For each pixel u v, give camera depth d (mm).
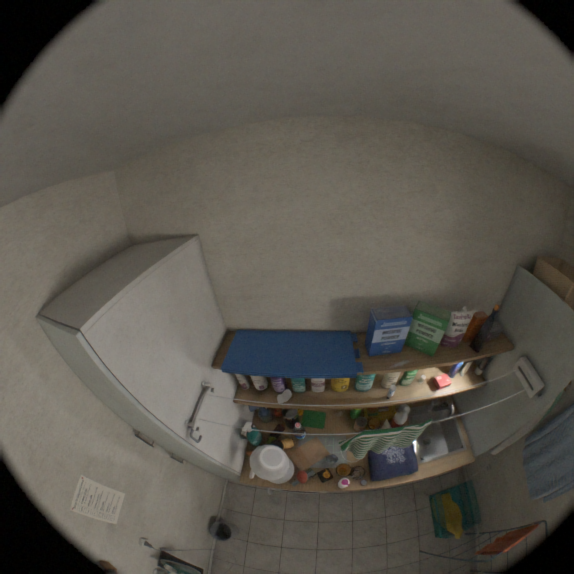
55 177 250
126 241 721
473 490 815
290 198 648
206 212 680
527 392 482
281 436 1085
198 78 191
